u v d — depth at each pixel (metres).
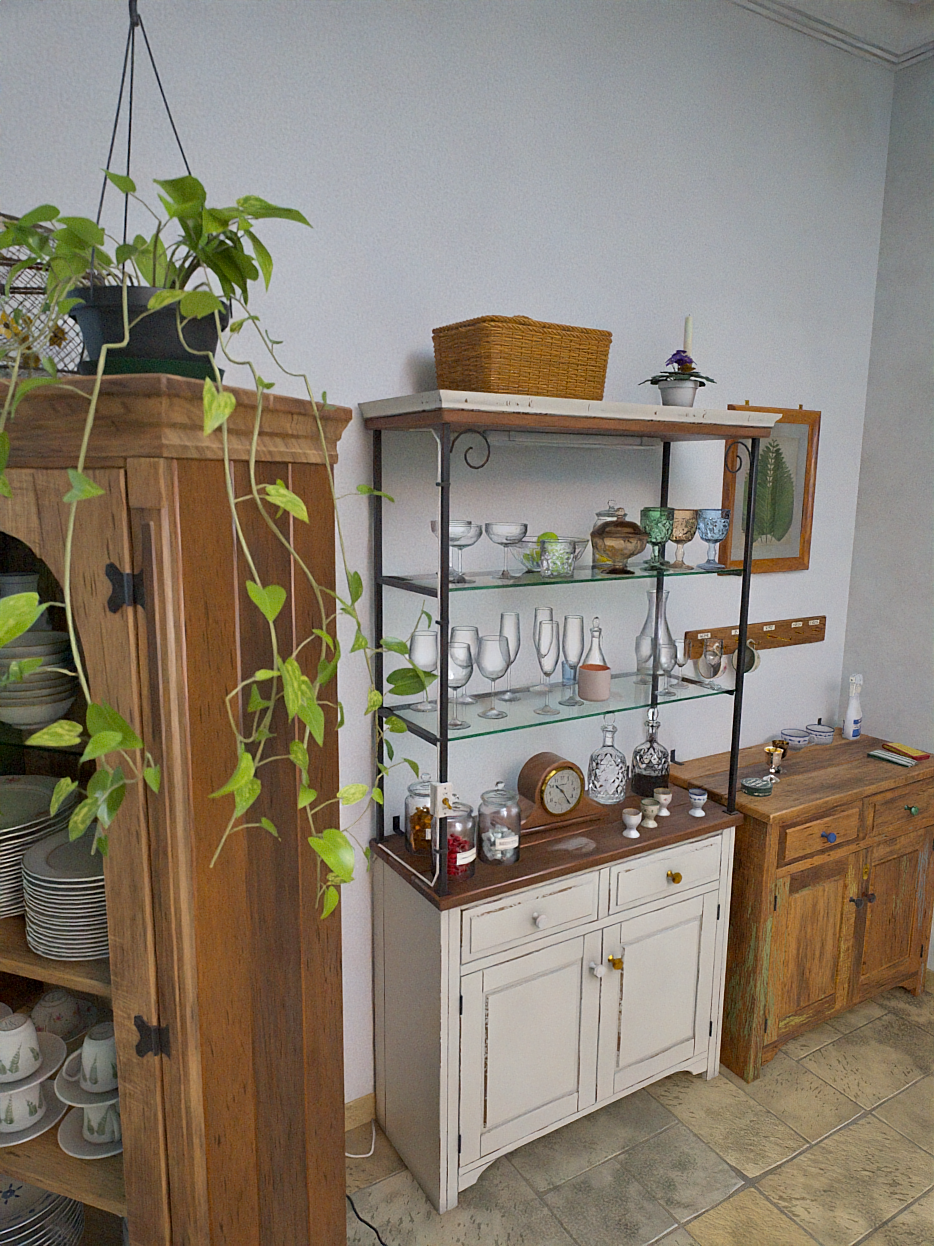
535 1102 2.077
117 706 1.033
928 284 2.683
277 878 1.264
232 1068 1.181
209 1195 1.150
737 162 2.434
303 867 1.338
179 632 1.009
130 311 0.996
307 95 1.785
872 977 2.666
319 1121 1.451
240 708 1.144
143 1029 1.102
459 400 1.647
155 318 1.004
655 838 2.141
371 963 2.200
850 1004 2.625
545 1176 2.087
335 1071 1.499
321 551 1.328
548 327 1.801
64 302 0.922
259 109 1.740
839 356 2.792
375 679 2.040
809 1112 2.307
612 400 2.330
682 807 2.346
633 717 2.554
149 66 1.625
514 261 2.104
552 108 2.094
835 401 2.816
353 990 2.184
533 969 2.006
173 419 0.955
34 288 1.378
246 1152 1.231
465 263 2.035
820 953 2.497
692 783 2.486
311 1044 1.404
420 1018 1.973
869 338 2.857
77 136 1.581
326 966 1.438
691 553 2.576
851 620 3.010
